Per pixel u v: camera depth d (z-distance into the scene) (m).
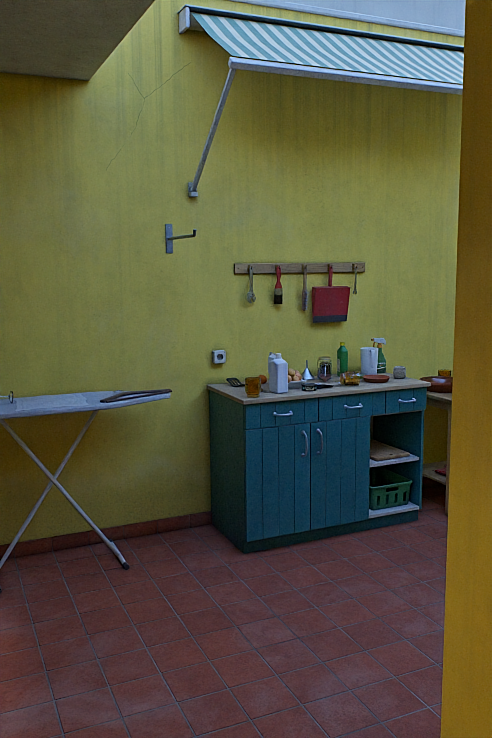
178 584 3.414
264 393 3.767
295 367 4.313
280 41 3.649
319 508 3.878
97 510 3.912
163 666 2.716
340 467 3.900
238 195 4.011
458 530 1.034
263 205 4.083
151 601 3.243
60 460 3.790
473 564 1.009
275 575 3.502
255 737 2.302
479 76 0.932
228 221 4.007
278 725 2.361
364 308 4.464
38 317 3.644
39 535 3.796
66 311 3.699
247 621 3.053
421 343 4.686
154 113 3.752
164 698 2.515
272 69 3.301
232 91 3.915
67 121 3.575
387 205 4.433
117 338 3.830
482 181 0.940
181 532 4.080
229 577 3.485
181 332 3.978
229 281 4.058
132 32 3.650
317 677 2.633
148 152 3.766
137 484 3.989
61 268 3.659
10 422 3.655
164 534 4.052
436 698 2.499
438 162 4.550
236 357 4.140
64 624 3.043
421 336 4.679
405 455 4.163
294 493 3.801
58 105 3.547
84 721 2.392
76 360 3.754
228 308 4.078
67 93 3.558
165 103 3.769
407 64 3.869
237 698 2.511
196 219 3.927
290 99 4.065
